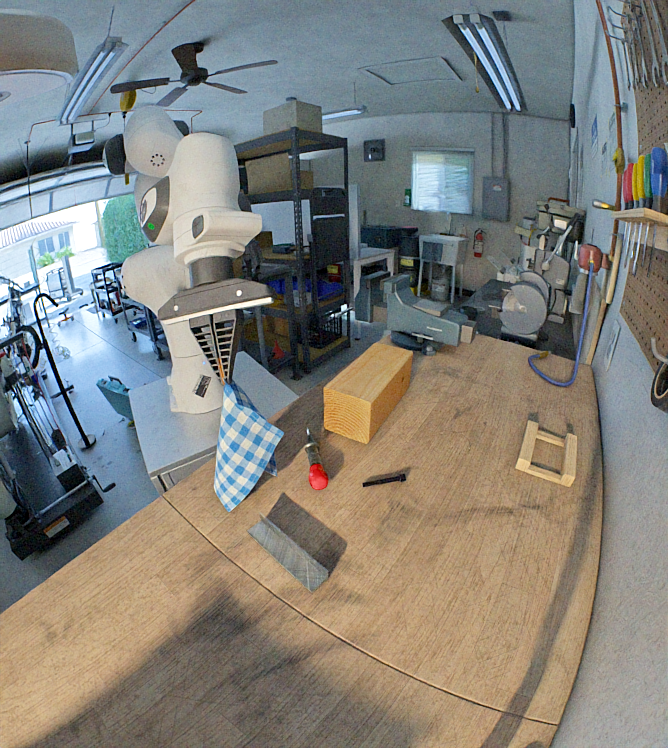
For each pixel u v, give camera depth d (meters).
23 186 2.371
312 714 0.205
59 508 1.151
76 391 2.473
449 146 3.637
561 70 1.394
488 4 0.856
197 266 0.340
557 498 0.421
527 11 0.796
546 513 0.401
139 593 0.306
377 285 0.940
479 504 0.434
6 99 0.059
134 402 0.784
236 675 0.238
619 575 0.242
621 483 0.355
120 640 0.245
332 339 2.900
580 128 1.483
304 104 1.800
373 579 0.347
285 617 0.304
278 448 0.556
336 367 2.712
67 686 0.165
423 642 0.272
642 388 0.371
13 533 0.917
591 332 0.821
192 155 0.305
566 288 1.315
